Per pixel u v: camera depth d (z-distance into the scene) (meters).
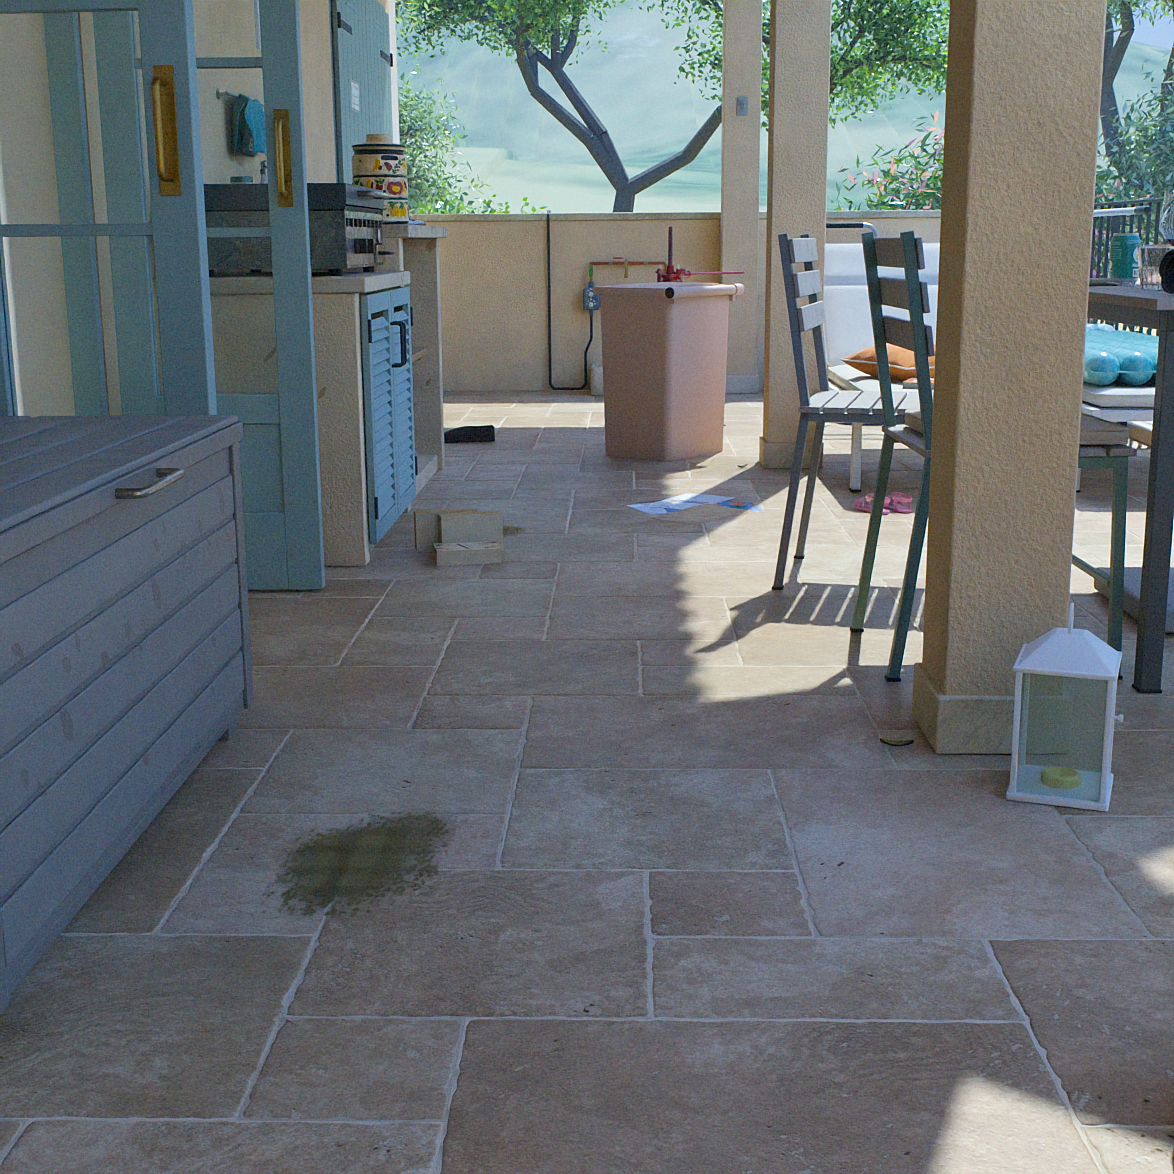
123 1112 1.535
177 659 2.305
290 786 2.452
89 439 2.316
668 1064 1.618
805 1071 1.602
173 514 2.269
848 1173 1.427
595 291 6.065
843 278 6.392
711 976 1.810
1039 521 2.501
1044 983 1.787
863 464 5.900
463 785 2.451
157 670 2.190
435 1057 1.635
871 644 3.284
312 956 1.868
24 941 1.705
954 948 1.877
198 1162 1.451
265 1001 1.758
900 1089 1.567
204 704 2.434
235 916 1.981
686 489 5.341
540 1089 1.572
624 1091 1.567
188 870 2.126
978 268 2.416
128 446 2.232
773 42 5.518
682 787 2.435
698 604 3.654
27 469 2.012
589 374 8.864
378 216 4.540
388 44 8.027
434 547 4.160
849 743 2.642
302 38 6.026
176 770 2.299
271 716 2.815
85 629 1.899
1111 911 1.977
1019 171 2.383
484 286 8.770
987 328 2.436
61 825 1.817
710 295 6.012
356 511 4.073
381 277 4.187
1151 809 2.327
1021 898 2.018
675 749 2.617
